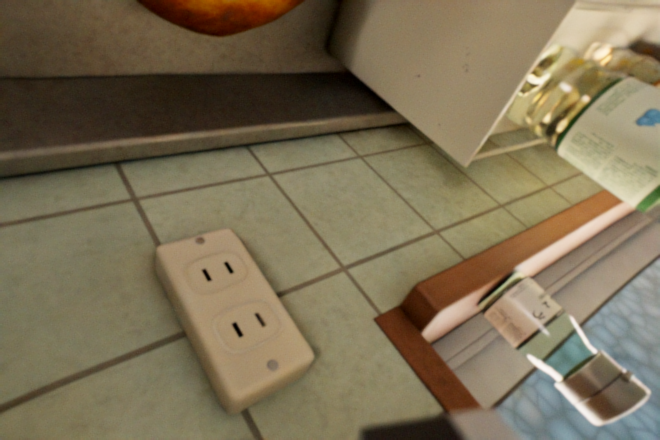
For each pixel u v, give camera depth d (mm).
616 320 433
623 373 251
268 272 250
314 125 366
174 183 282
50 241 222
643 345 416
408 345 239
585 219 364
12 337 183
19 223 225
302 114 365
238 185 300
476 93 308
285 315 211
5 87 274
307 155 355
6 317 188
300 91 396
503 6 279
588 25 348
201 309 199
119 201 257
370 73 385
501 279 283
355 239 295
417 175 384
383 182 359
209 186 290
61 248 221
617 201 410
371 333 240
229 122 322
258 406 192
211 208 275
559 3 254
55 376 176
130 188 267
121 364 188
